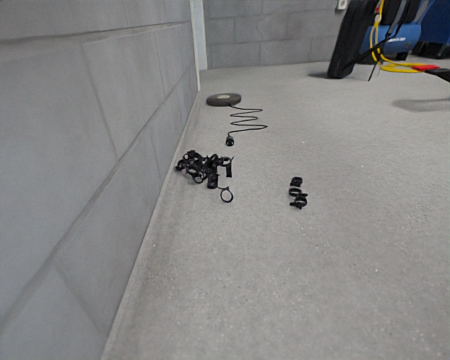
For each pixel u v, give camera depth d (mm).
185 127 1299
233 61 2674
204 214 717
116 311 487
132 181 587
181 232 663
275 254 584
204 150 1060
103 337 435
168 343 437
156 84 805
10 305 255
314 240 612
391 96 1514
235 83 2066
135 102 618
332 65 1915
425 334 424
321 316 459
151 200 726
